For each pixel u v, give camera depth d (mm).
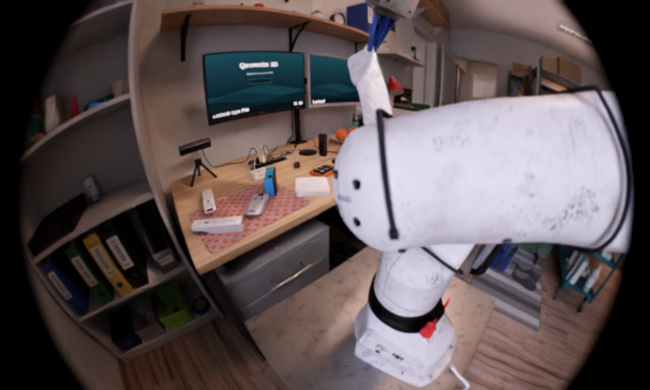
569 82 669
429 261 210
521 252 1242
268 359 295
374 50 376
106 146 515
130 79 358
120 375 375
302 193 656
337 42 1207
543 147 64
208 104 724
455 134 102
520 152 76
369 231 133
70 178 387
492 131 89
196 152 745
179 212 587
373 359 288
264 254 633
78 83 281
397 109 1561
